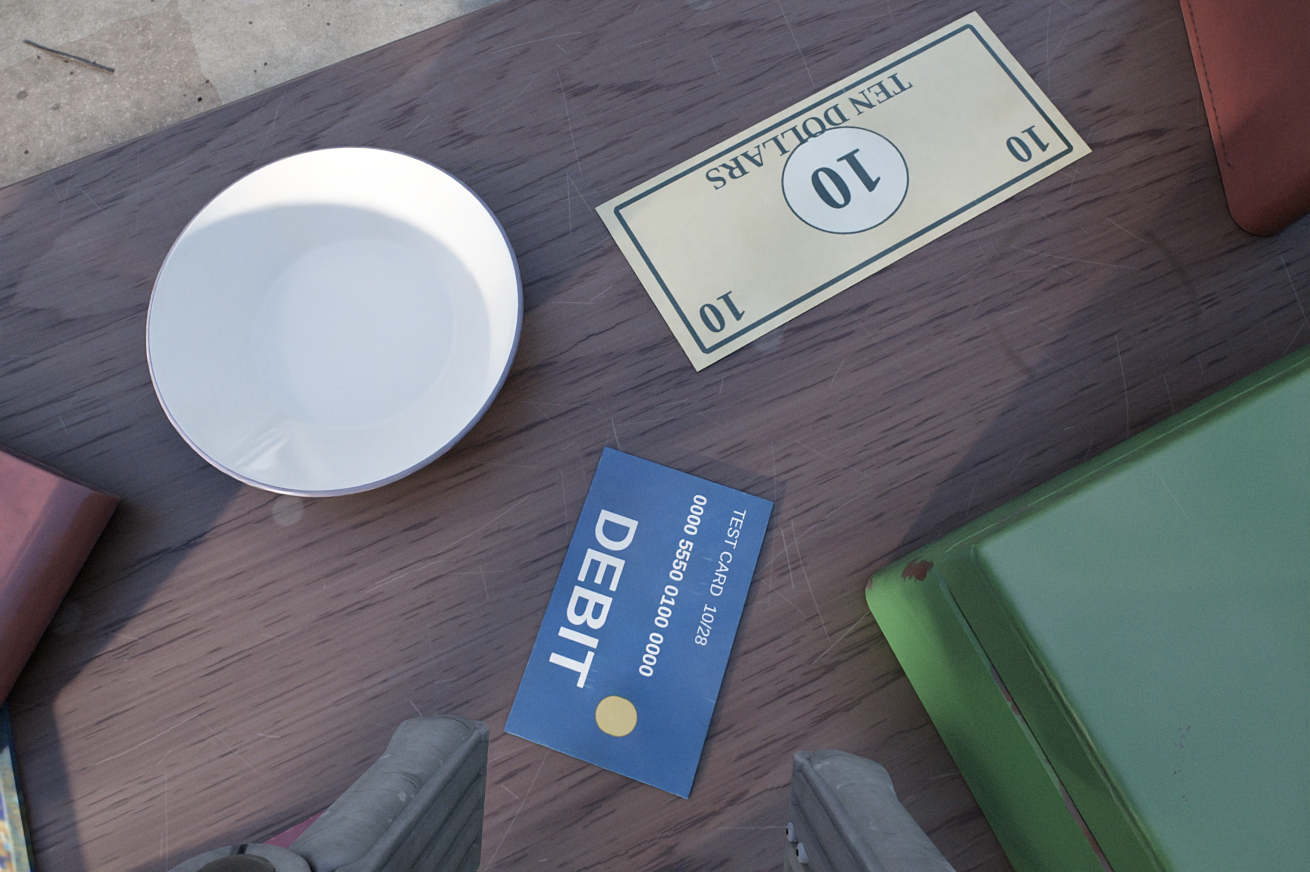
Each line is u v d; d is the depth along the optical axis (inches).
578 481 9.48
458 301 9.69
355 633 9.03
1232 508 5.85
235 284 9.61
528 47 11.12
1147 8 11.20
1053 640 5.61
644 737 8.67
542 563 9.22
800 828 4.46
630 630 8.98
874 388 9.75
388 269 9.89
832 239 10.27
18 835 8.43
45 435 9.69
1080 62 10.98
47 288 10.21
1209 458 5.95
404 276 9.86
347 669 8.93
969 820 8.46
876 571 8.97
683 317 10.00
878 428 9.62
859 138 10.66
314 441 9.14
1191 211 10.35
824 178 10.50
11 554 8.40
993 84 10.87
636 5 11.30
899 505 9.37
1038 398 9.70
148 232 10.41
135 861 8.43
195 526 9.37
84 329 10.05
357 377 9.52
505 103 10.88
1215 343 9.87
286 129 10.80
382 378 9.51
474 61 11.07
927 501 9.37
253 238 9.67
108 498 8.88
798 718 8.75
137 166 10.67
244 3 47.94
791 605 9.07
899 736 8.69
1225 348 9.85
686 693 8.79
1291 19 9.30
